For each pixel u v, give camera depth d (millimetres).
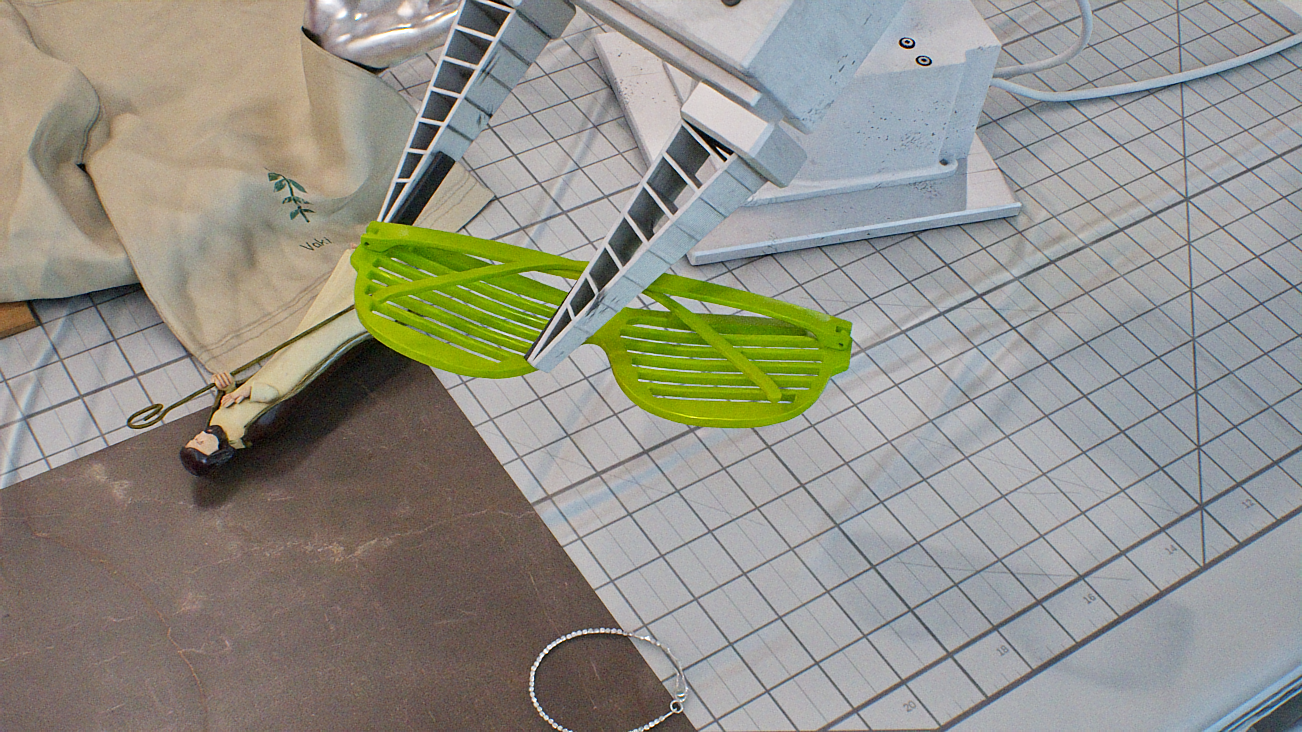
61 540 647
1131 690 643
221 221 737
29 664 609
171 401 702
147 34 868
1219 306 799
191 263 732
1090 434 734
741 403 421
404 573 650
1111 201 846
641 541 672
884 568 673
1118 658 653
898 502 698
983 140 872
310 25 789
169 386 708
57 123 762
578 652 632
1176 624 666
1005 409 740
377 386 716
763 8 395
